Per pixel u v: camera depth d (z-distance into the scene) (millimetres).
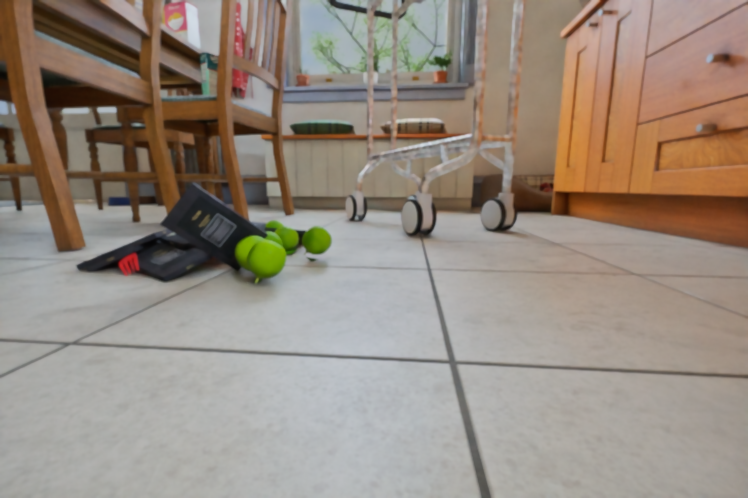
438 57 2511
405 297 457
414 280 541
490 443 197
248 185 2775
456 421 216
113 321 372
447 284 520
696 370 278
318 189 2297
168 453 189
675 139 1002
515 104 949
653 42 1097
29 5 709
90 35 1321
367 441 198
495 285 516
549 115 2508
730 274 590
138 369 275
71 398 237
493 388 251
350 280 539
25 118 719
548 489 167
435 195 2234
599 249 825
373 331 349
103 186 3111
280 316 388
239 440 199
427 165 2208
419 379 263
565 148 1700
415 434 204
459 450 192
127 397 239
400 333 344
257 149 2742
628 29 1238
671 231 1097
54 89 1125
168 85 1871
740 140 810
